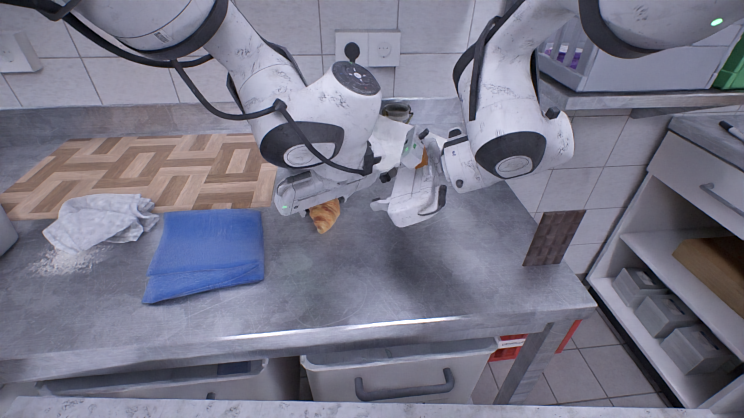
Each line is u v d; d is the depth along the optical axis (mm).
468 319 534
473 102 450
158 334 496
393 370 698
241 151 913
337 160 532
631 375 1379
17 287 557
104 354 484
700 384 1238
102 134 979
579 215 547
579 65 643
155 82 929
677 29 245
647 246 1385
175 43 283
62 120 946
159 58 297
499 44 429
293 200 594
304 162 474
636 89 665
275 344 516
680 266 1303
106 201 647
